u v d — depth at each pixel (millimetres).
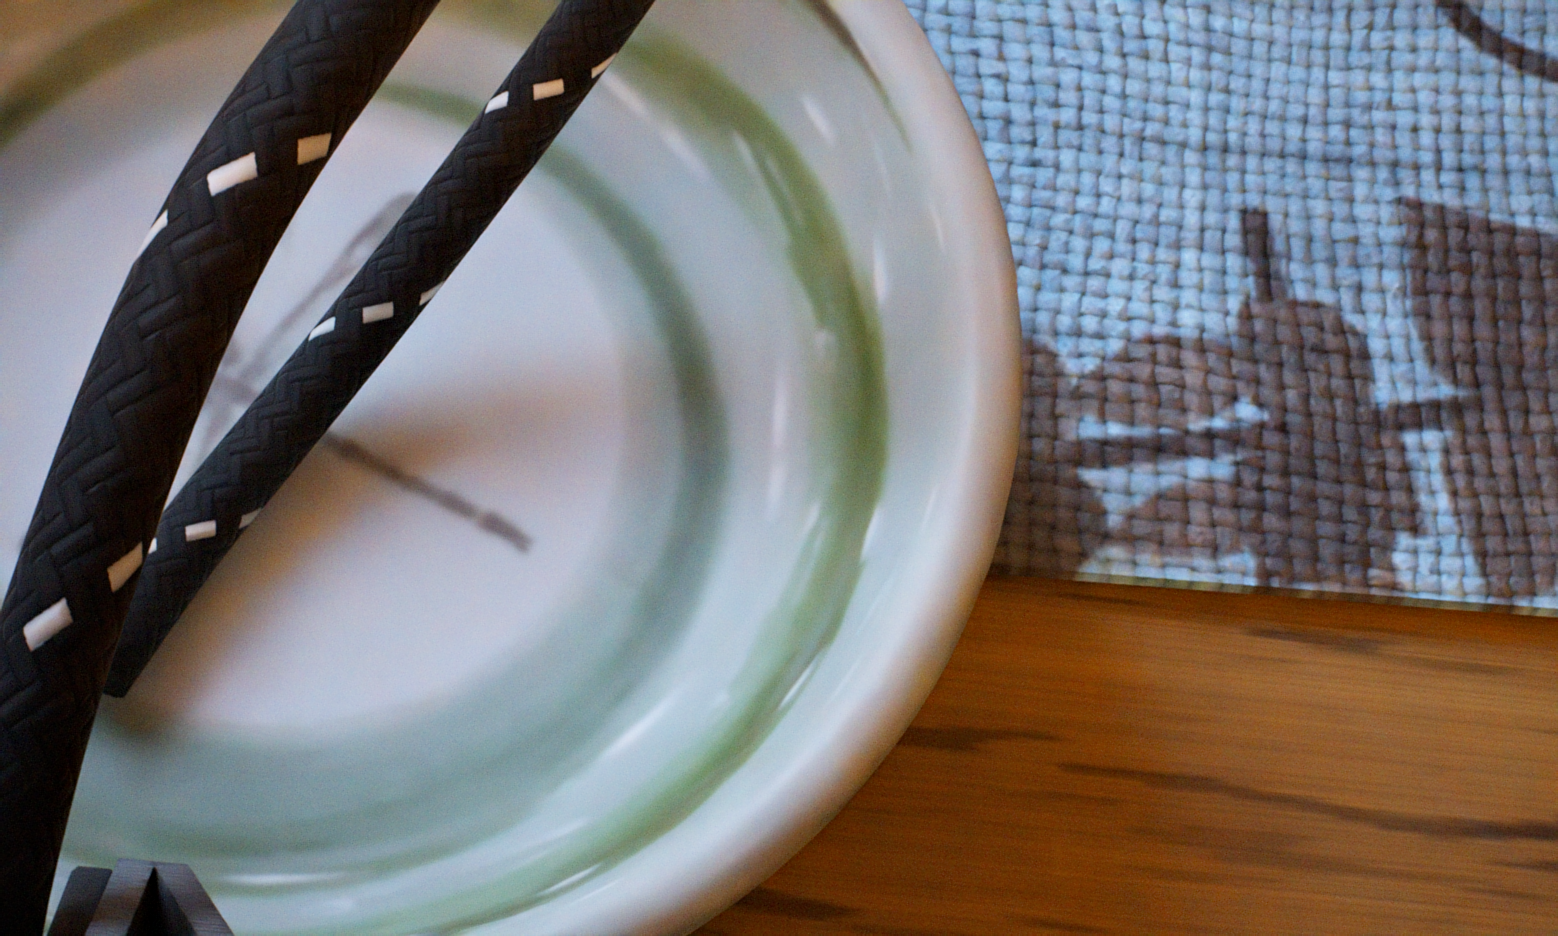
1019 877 268
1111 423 282
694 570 263
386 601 261
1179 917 268
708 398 268
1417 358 288
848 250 268
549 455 267
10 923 159
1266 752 274
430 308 271
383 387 268
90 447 160
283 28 168
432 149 276
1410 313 289
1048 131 293
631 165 275
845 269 268
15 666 159
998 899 267
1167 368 285
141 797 253
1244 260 290
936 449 254
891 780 270
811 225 270
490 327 271
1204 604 279
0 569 261
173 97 277
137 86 276
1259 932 268
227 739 256
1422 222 293
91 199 273
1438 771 275
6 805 158
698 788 249
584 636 261
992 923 266
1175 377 285
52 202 273
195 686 258
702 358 270
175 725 256
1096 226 290
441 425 267
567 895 241
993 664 275
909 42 265
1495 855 273
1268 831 272
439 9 279
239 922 246
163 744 255
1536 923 271
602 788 253
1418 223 293
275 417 260
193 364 162
